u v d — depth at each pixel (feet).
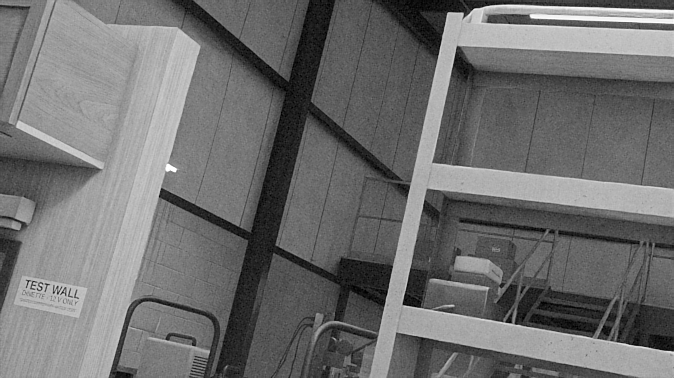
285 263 35.750
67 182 7.627
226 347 32.499
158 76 7.607
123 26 7.902
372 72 42.217
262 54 33.784
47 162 7.767
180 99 7.820
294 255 36.291
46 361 7.186
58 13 6.915
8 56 6.831
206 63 30.644
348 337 41.620
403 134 46.326
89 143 7.359
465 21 7.092
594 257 47.368
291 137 34.042
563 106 50.332
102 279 7.221
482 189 6.267
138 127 7.528
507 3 42.533
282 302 35.867
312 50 34.821
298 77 34.695
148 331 28.526
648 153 47.999
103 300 7.204
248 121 33.339
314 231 38.837
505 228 49.640
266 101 34.380
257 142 34.039
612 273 46.822
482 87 7.344
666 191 5.823
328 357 17.404
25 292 7.451
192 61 7.915
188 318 30.337
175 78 7.729
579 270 47.446
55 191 7.645
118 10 26.516
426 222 50.547
